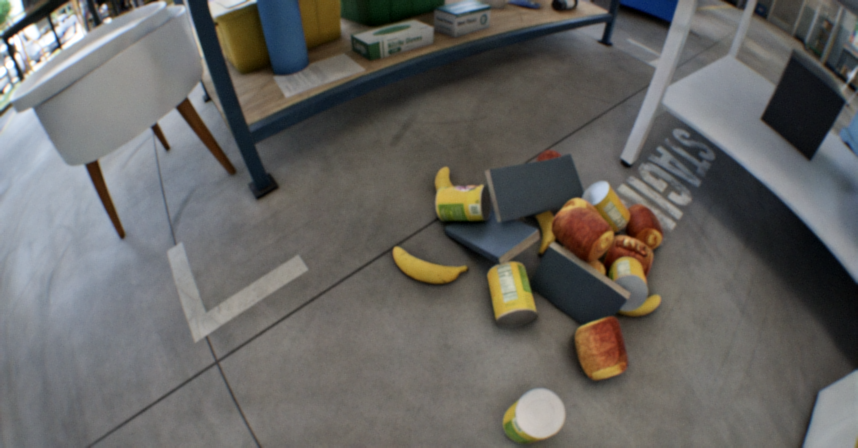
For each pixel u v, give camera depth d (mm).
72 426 429
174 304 660
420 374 597
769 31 4124
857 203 595
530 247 773
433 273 692
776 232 807
